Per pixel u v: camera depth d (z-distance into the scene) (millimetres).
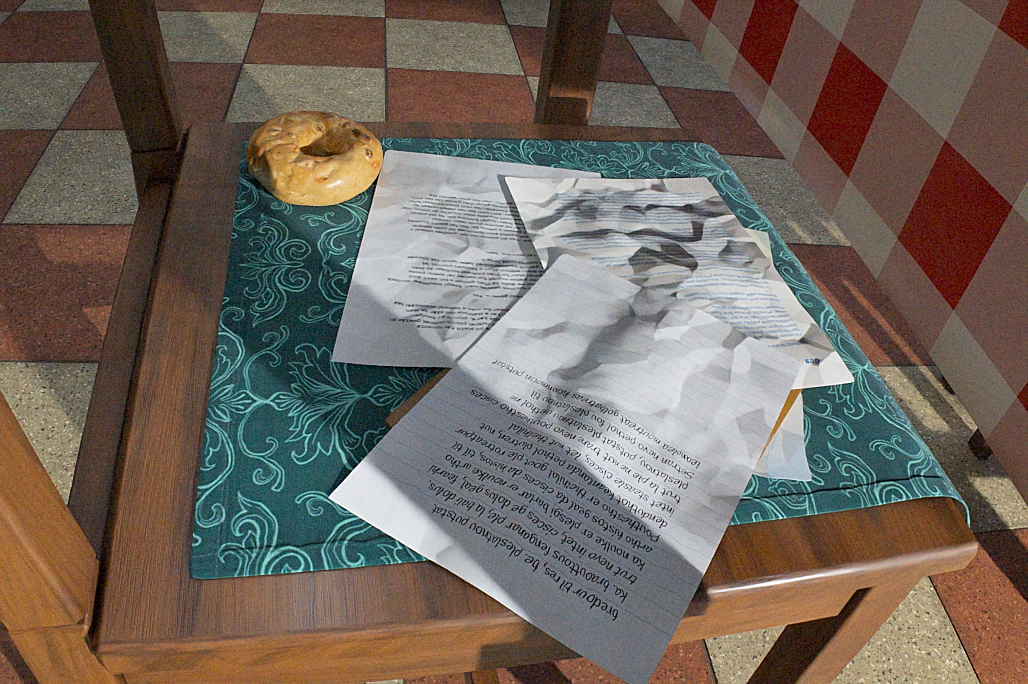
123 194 1272
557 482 351
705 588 331
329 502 340
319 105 1565
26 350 993
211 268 448
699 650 796
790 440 397
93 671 304
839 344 457
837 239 1418
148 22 481
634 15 2170
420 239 487
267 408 375
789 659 459
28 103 1469
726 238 522
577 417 381
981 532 947
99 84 1550
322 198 491
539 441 369
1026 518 969
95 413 389
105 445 375
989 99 146
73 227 1194
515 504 340
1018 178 139
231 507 332
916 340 1225
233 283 438
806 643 441
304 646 297
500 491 345
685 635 386
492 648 356
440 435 369
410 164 551
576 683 757
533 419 381
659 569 329
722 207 553
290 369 395
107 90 1534
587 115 762
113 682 315
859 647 434
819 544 352
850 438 401
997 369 144
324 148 530
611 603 318
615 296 458
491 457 361
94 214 1224
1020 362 138
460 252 482
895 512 370
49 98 1491
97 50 1669
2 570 254
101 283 1106
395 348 414
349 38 1828
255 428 365
